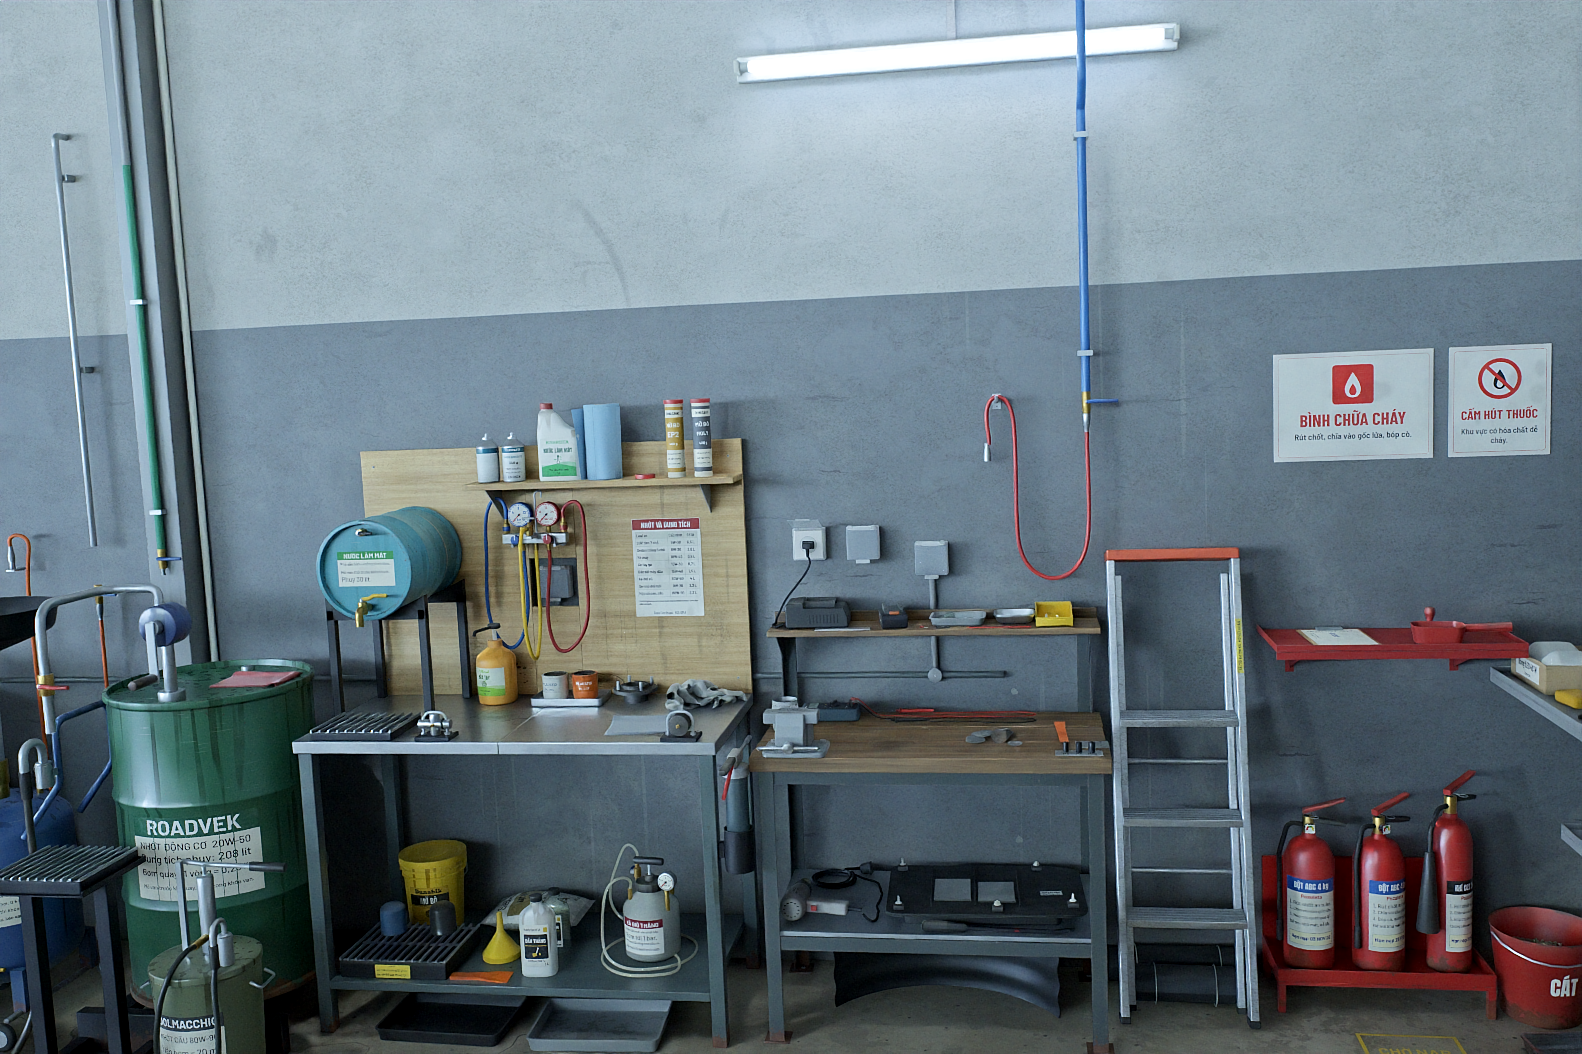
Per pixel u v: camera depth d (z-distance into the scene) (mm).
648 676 4186
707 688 4044
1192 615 3946
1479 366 3746
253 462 4355
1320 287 3792
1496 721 3846
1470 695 3849
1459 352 3750
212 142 4258
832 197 3976
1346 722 3911
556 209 4109
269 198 4249
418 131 4150
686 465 4094
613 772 4279
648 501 4125
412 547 3922
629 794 4278
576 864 4332
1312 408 3827
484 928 4207
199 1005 3483
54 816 4033
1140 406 3904
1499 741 3850
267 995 3873
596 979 3819
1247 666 3937
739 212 4023
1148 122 3816
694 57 3994
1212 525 3909
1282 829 3972
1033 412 3953
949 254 3941
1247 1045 3613
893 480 4039
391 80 4145
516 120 4098
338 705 4006
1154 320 3872
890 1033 3759
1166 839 4029
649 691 4070
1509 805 3865
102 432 4427
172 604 3797
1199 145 3801
